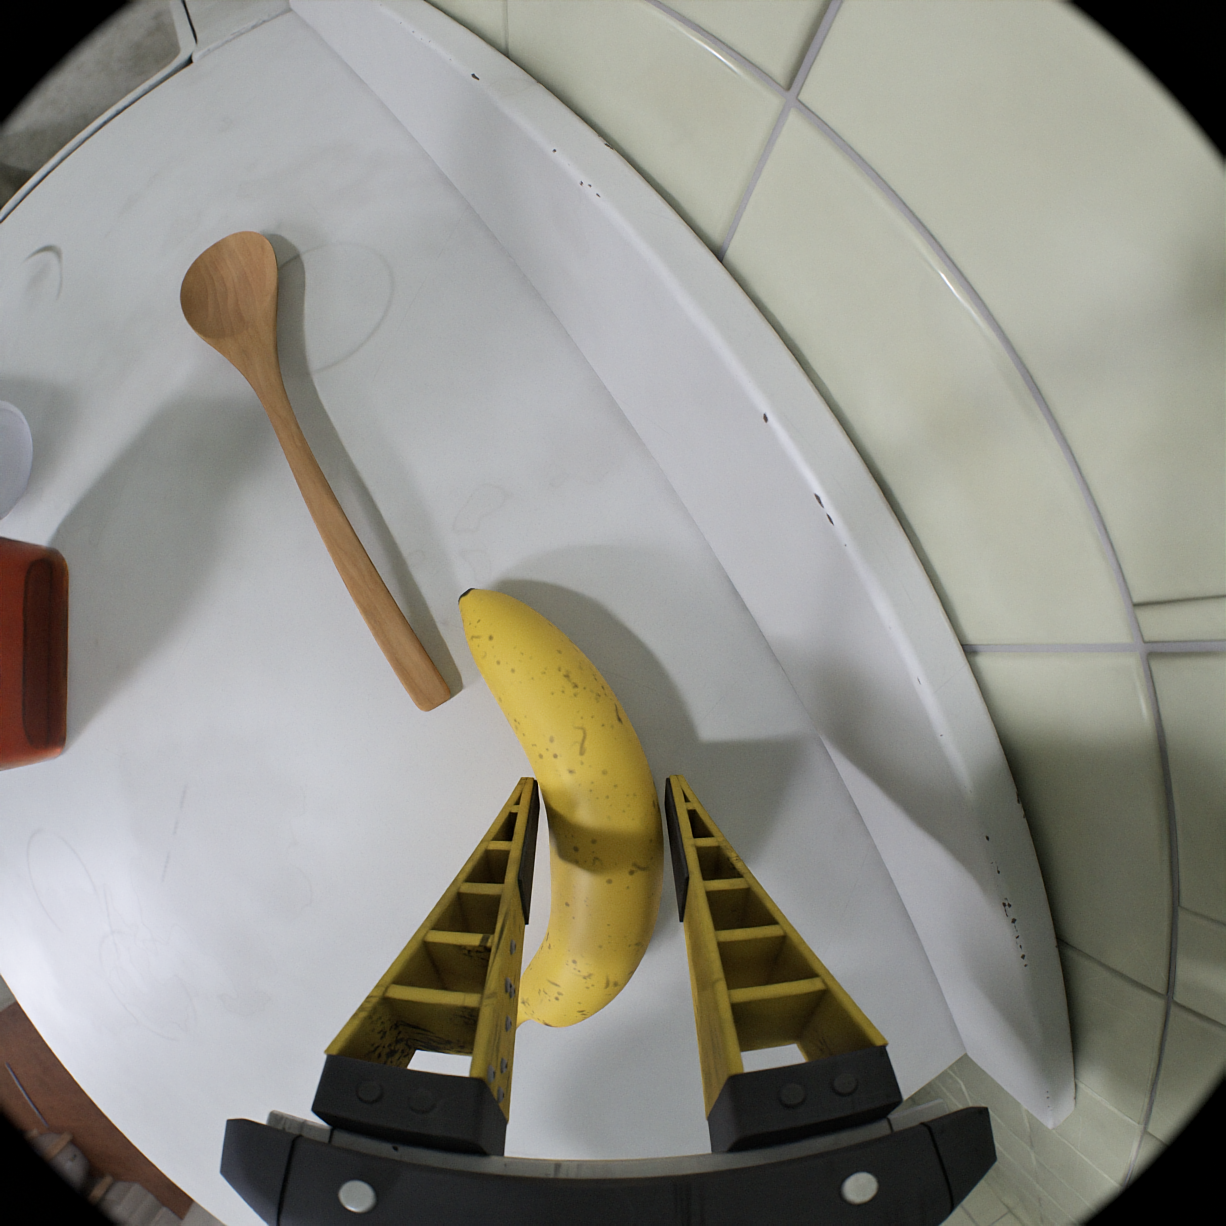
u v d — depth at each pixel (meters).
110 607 0.167
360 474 0.177
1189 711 0.054
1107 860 0.084
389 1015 0.086
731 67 0.065
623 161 0.107
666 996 0.177
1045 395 0.060
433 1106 0.063
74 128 0.319
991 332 0.064
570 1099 0.172
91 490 0.167
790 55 0.054
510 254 0.181
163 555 0.170
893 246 0.069
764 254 0.098
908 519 0.110
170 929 0.162
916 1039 0.184
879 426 0.102
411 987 0.087
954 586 0.106
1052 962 0.107
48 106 0.238
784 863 0.182
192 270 0.164
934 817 0.126
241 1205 0.148
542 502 0.182
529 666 0.148
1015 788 0.107
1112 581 0.064
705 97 0.076
